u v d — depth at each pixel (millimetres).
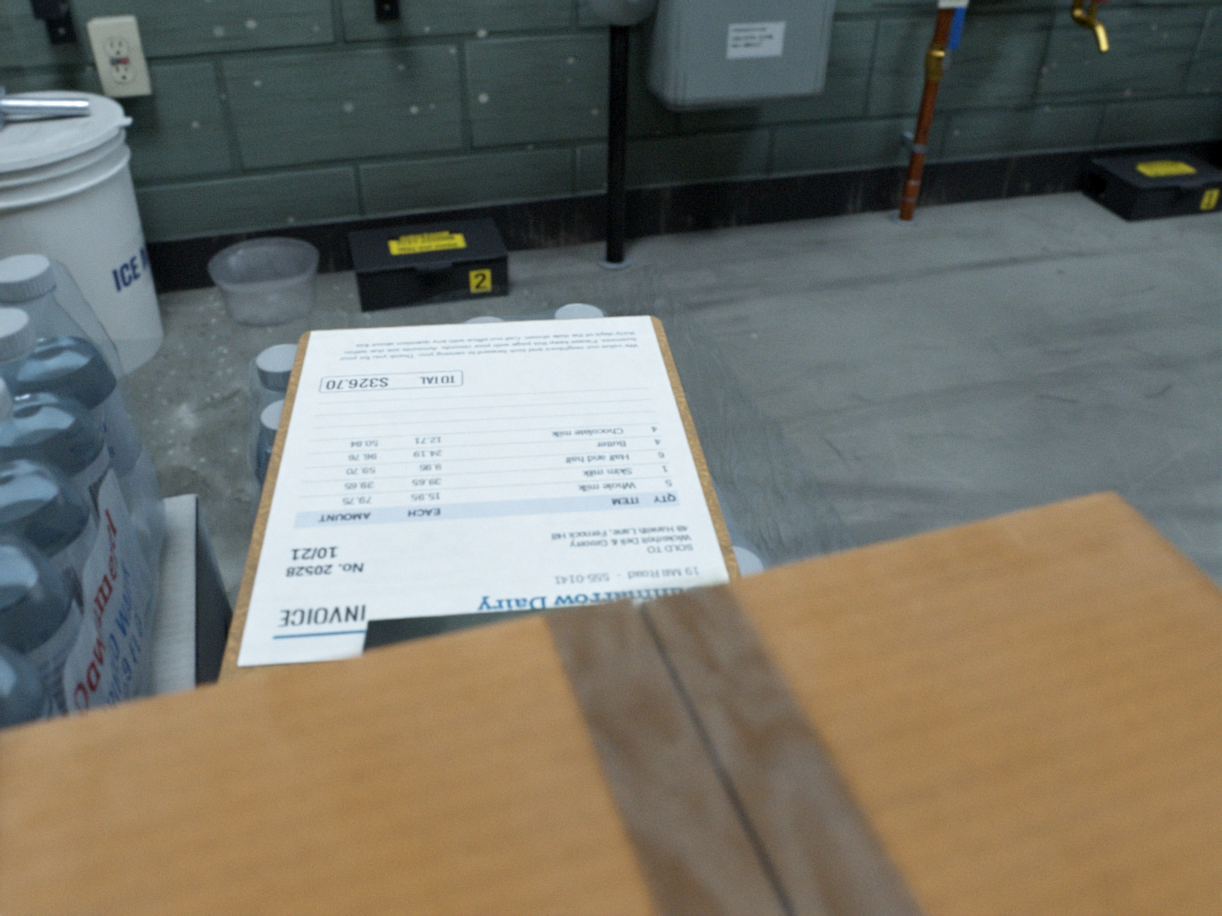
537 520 503
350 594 460
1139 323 1807
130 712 224
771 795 210
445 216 1895
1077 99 2155
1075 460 1473
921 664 242
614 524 502
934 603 259
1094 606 258
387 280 1749
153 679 590
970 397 1600
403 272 1748
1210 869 199
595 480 530
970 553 274
